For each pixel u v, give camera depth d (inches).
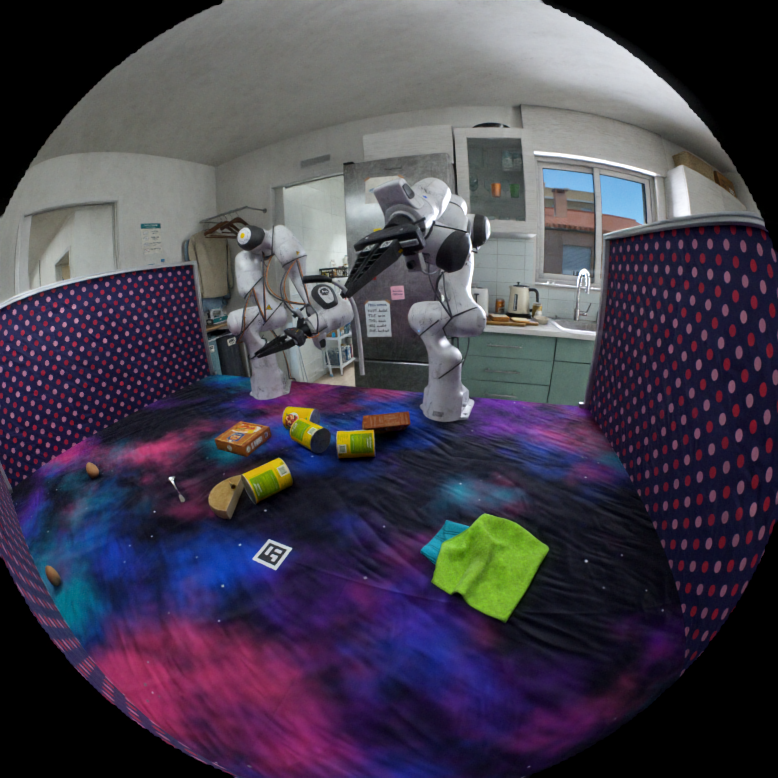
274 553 20.23
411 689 11.00
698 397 15.01
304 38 31.15
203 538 20.94
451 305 34.86
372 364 72.18
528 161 54.73
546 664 10.96
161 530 21.03
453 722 8.79
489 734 7.61
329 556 20.20
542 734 6.52
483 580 17.21
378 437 36.29
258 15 19.49
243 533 21.93
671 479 17.30
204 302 97.36
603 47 16.65
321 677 11.68
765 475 6.08
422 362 68.91
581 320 72.84
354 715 9.54
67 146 28.57
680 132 32.26
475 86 50.85
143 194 66.73
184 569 17.71
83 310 32.94
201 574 17.58
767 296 6.06
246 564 19.03
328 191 128.98
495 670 11.42
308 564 19.45
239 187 91.98
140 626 12.12
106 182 52.27
